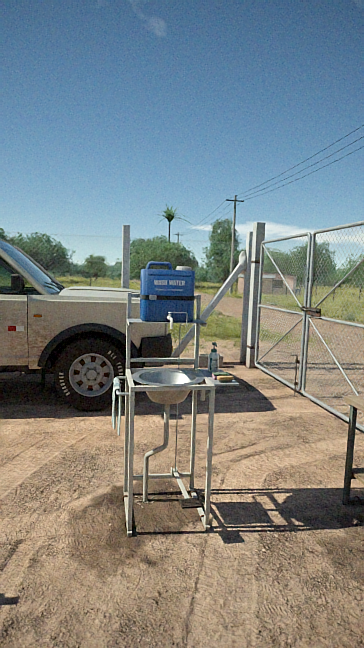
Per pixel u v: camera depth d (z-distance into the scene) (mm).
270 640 1658
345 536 2350
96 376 4341
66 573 1991
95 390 4388
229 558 2134
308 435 3865
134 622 1723
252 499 2711
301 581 1988
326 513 2577
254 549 2211
